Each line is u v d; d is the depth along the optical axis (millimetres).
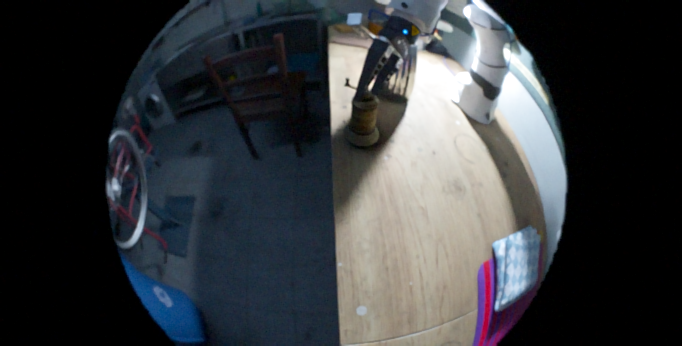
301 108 1405
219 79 825
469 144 411
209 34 1349
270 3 1288
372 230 311
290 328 874
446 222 313
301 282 1035
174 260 1015
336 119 441
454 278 258
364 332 223
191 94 1805
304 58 1837
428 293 250
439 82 561
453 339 191
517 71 317
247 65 1470
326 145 1551
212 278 997
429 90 524
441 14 644
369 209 330
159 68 1182
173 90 1646
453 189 347
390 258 286
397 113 456
